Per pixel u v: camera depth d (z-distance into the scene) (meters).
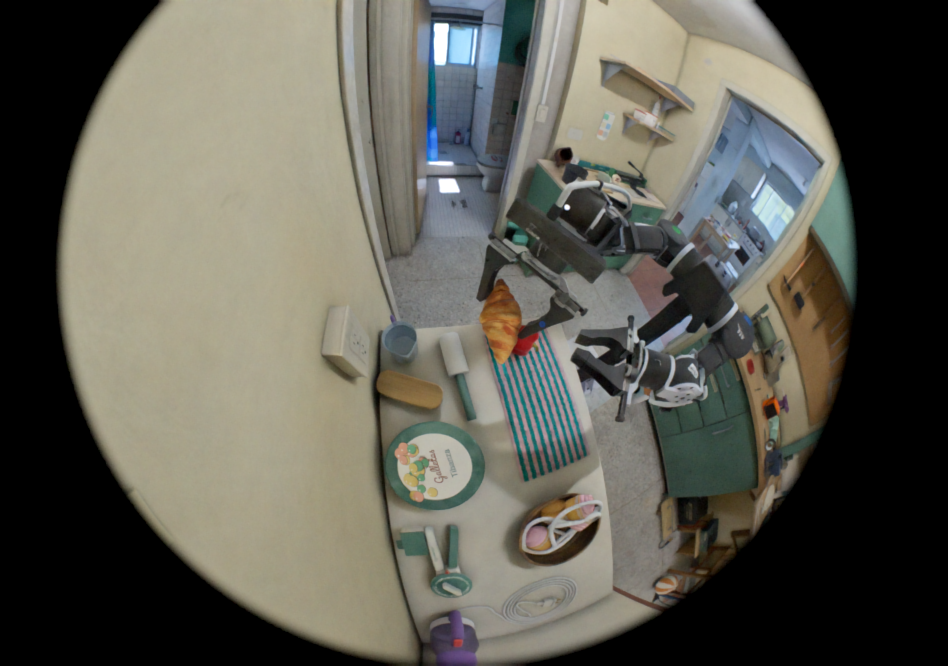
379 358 0.536
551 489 0.321
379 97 0.931
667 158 1.203
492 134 2.496
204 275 0.078
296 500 0.093
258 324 0.129
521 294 1.728
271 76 0.102
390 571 0.148
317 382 0.209
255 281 0.130
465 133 3.287
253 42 0.061
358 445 0.277
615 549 0.398
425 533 0.235
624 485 0.748
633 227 0.397
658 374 0.202
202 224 0.075
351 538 0.129
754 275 0.567
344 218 0.348
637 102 1.035
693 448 0.559
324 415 0.204
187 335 0.059
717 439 0.420
